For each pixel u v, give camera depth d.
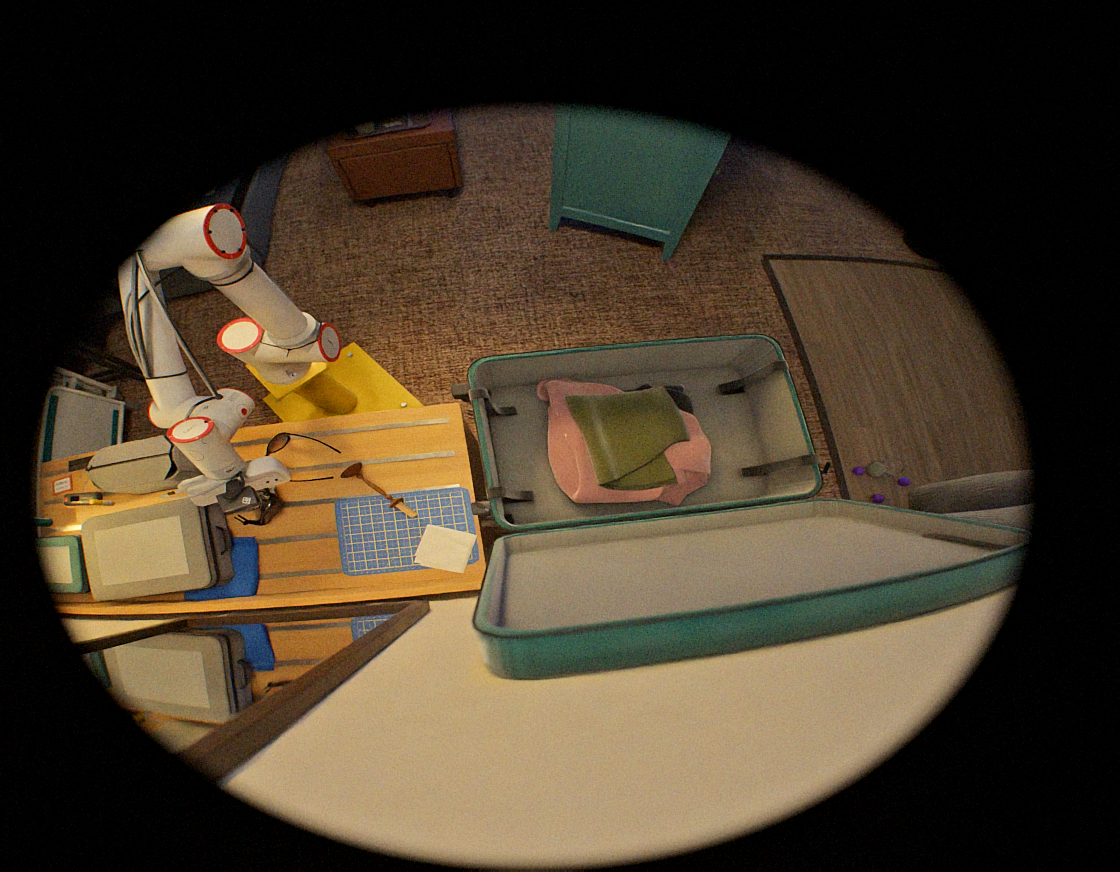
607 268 1.602
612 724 0.245
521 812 0.164
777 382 0.840
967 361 1.562
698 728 0.225
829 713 0.214
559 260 1.606
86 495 0.915
